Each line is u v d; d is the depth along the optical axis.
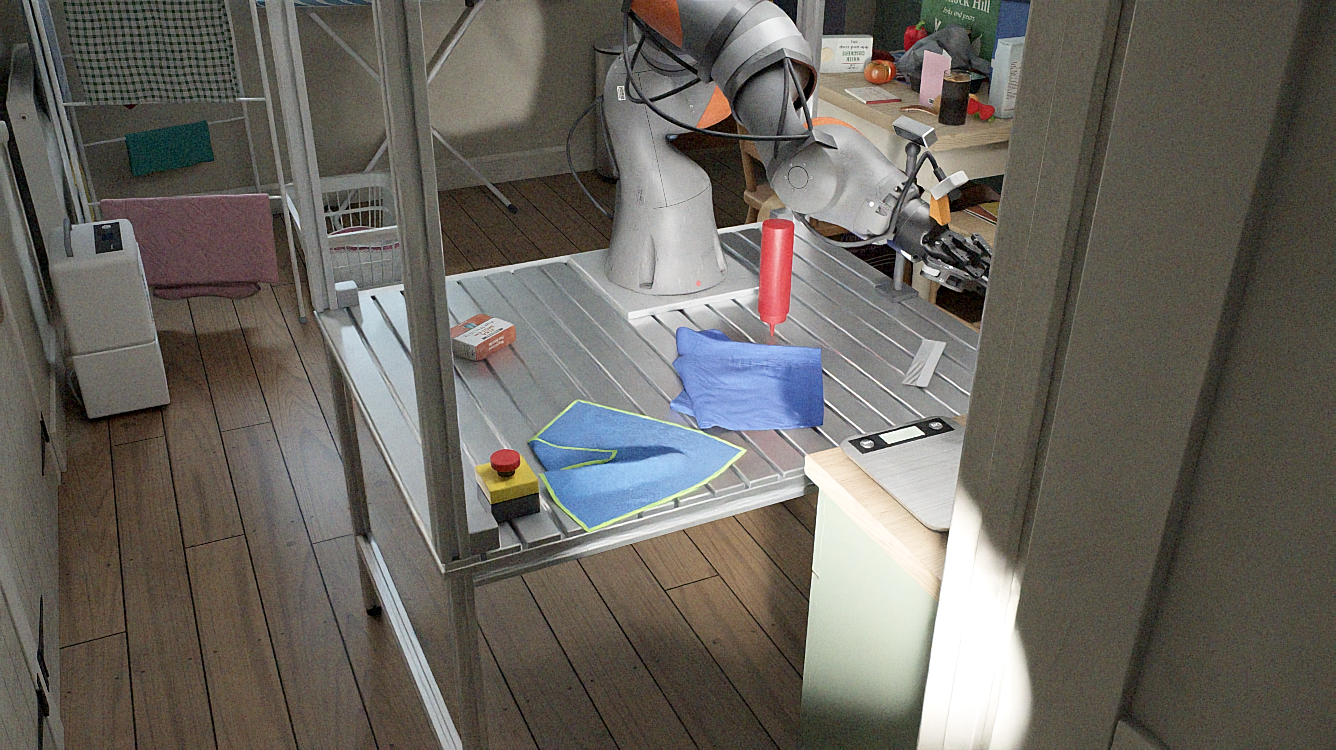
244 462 2.987
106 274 2.977
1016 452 0.869
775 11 1.598
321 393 3.307
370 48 4.451
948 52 3.400
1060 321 0.811
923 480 1.368
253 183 4.489
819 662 1.556
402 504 2.827
